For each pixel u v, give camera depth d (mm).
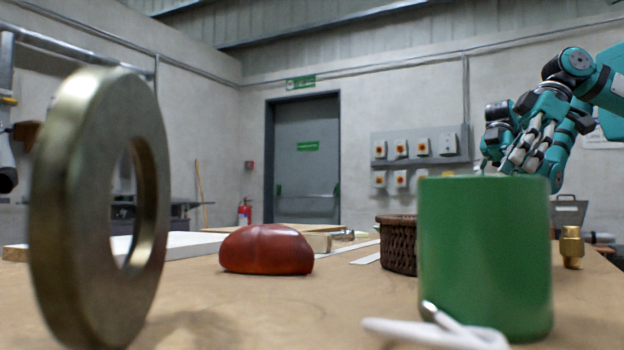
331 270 455
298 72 4336
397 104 3786
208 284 375
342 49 4325
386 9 3959
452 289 233
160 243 268
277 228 446
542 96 692
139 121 222
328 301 314
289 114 4540
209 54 4255
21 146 2663
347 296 330
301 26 4420
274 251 416
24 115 2685
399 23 4040
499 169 710
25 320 260
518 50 3326
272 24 4793
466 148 3408
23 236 2658
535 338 224
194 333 235
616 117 1092
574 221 2723
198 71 4107
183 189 3883
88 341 172
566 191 3096
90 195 164
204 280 394
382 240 492
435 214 244
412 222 411
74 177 152
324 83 4174
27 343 218
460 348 153
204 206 3926
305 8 4572
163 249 276
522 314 221
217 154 4317
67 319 160
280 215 4503
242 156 4618
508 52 3361
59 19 2904
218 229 847
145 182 259
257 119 4553
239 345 217
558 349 214
